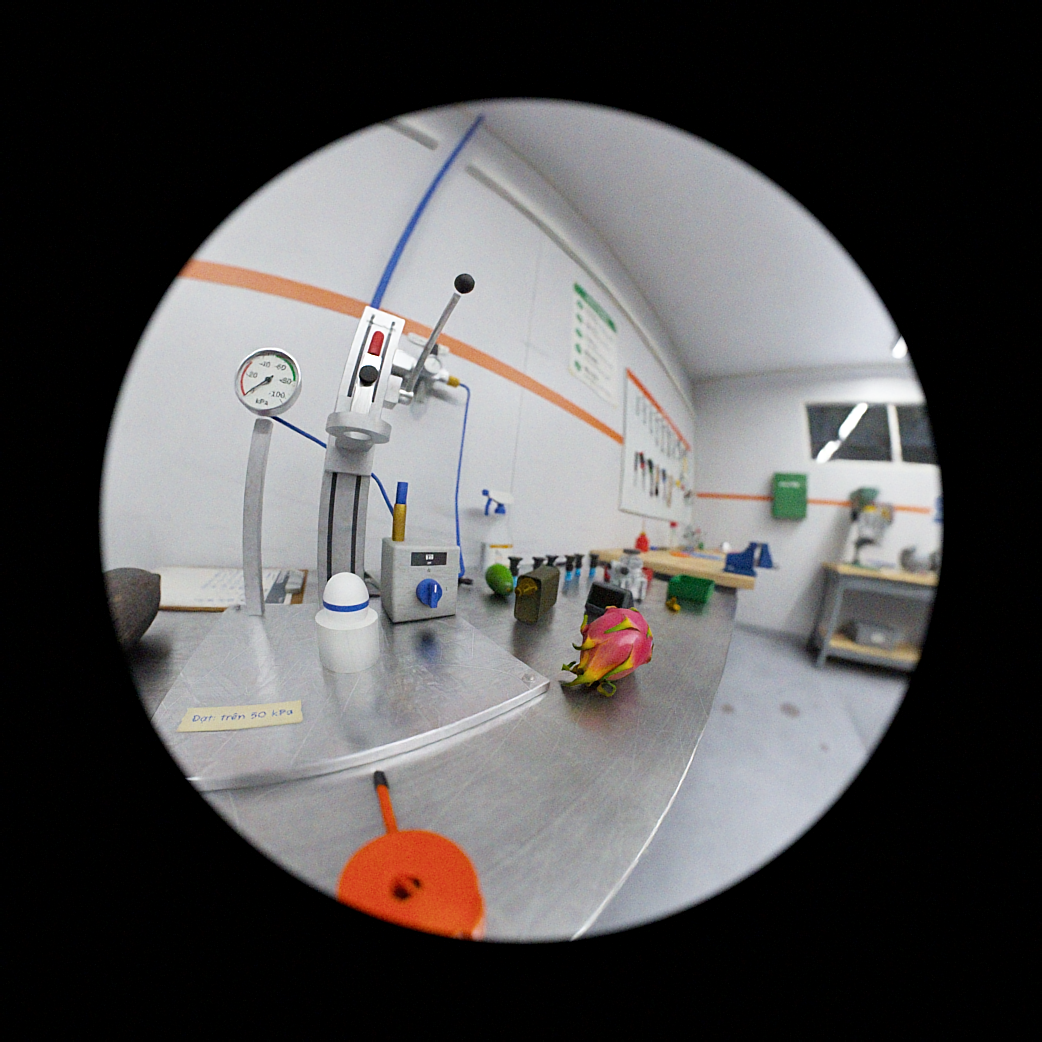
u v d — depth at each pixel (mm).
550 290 857
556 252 861
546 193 774
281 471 399
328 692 144
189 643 126
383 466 551
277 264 283
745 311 1325
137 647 79
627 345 1333
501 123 436
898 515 968
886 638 801
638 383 1395
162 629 117
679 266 1172
